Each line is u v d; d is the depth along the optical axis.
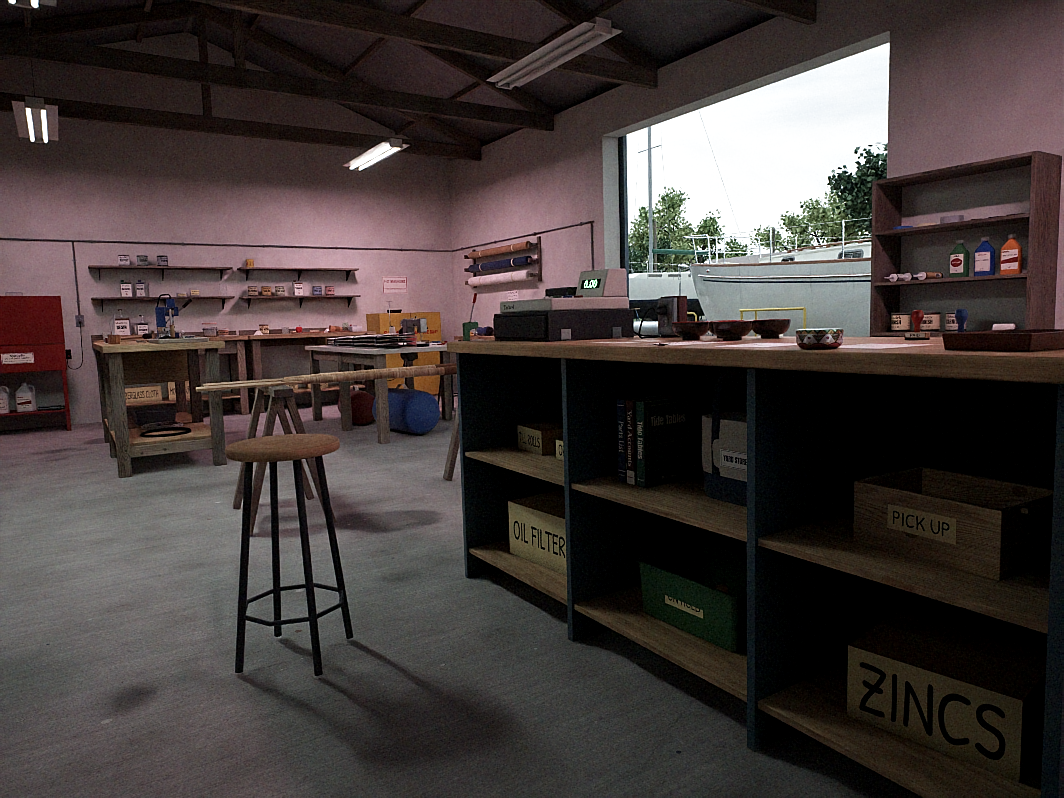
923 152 4.623
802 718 1.569
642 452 2.096
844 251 11.550
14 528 3.744
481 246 9.486
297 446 2.042
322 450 2.048
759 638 1.632
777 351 1.475
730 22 5.780
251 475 2.067
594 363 2.210
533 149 8.301
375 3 6.748
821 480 1.715
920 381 1.826
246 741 1.757
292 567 3.008
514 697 1.922
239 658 2.078
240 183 8.641
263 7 4.715
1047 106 4.036
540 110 7.826
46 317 7.650
